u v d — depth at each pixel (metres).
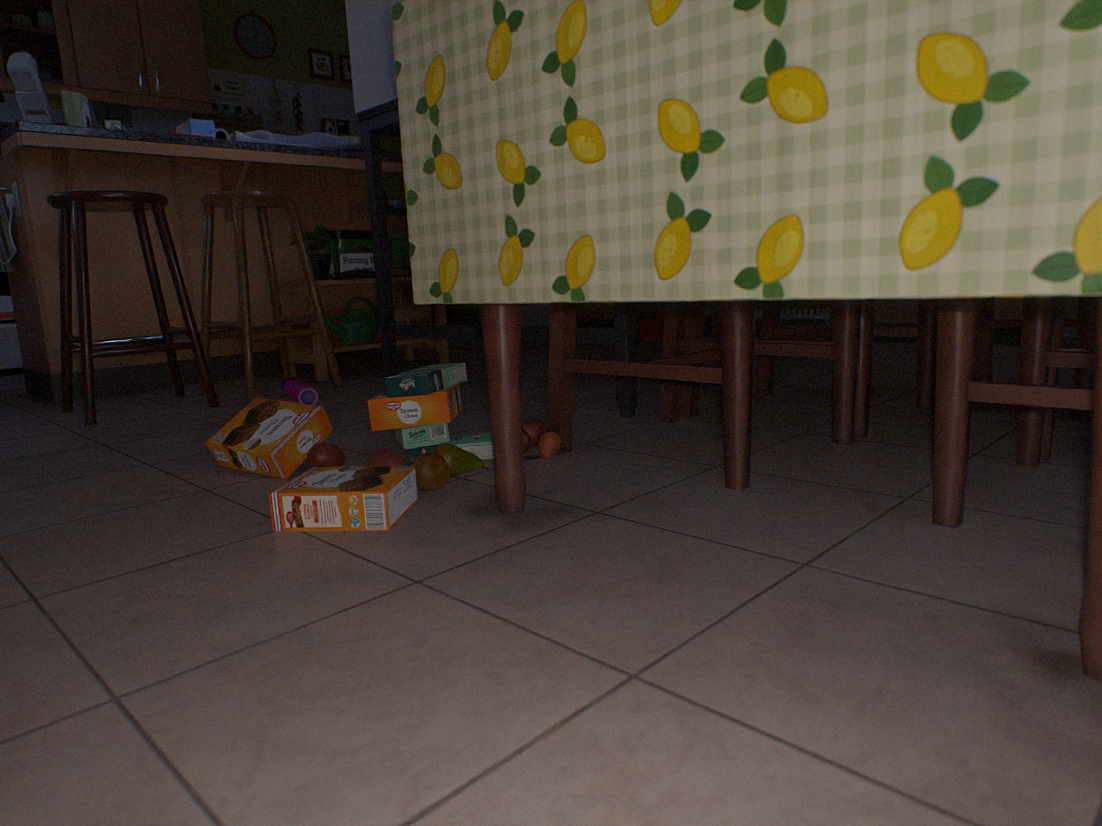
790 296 0.661
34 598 0.904
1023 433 1.250
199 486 1.390
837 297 0.632
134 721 0.632
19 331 2.883
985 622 0.730
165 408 2.364
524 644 0.731
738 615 0.770
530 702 0.631
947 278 0.568
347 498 1.084
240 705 0.649
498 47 0.866
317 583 0.907
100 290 2.704
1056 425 1.537
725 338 1.167
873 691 0.623
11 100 4.015
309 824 0.501
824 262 0.634
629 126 0.753
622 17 0.738
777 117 0.643
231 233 3.013
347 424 1.938
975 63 0.533
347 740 0.591
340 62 5.314
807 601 0.794
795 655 0.686
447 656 0.716
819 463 1.337
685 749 0.559
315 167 3.239
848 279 0.622
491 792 0.523
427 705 0.634
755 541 0.974
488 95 0.890
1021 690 0.614
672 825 0.484
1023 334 1.224
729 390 1.179
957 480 0.973
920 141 0.566
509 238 0.904
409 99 0.998
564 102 0.808
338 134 5.289
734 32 0.658
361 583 0.901
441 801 0.517
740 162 0.674
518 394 1.109
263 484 1.382
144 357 2.828
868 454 1.382
